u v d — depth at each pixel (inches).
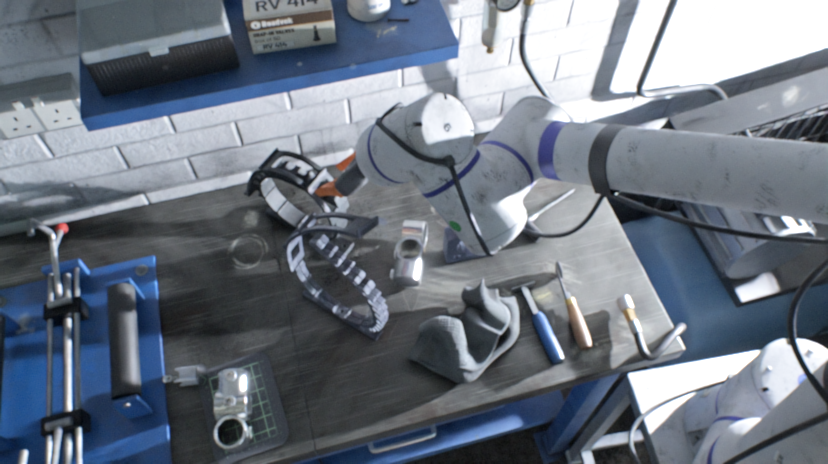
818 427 29.16
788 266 64.85
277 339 50.17
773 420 33.11
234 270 53.33
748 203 30.46
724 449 38.39
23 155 48.97
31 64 42.92
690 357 67.43
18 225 54.97
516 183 37.34
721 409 44.97
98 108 37.82
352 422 46.83
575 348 49.65
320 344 49.94
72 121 45.56
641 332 49.33
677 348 49.60
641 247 69.00
